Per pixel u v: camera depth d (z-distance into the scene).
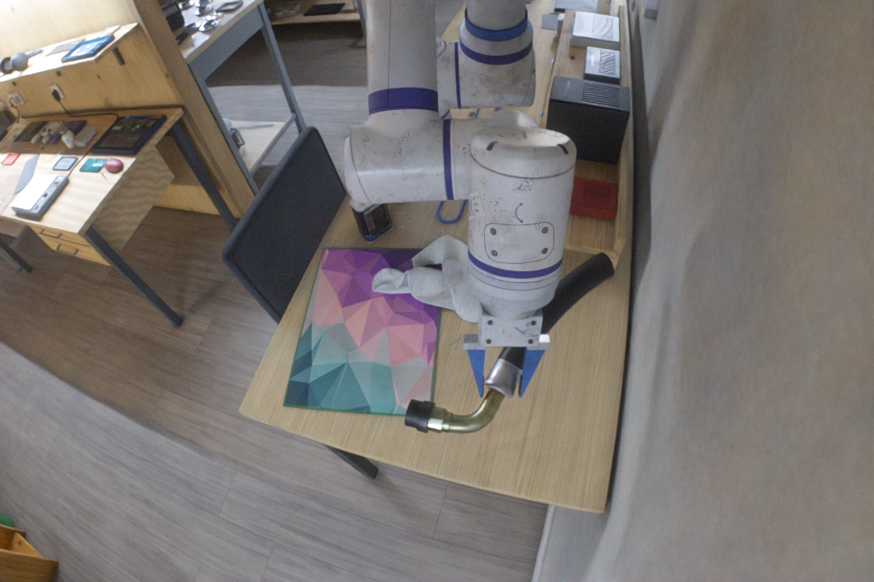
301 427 0.787
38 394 1.753
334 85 2.884
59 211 1.349
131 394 1.733
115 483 1.511
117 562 1.331
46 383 1.785
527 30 0.829
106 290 2.074
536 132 0.415
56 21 1.317
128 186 1.527
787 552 0.206
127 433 1.632
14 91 1.761
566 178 0.390
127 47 1.401
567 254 0.950
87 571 1.301
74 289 2.105
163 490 1.497
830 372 0.217
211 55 1.719
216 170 1.943
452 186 0.513
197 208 2.289
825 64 0.244
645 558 0.448
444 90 0.937
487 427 0.764
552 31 1.513
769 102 0.346
